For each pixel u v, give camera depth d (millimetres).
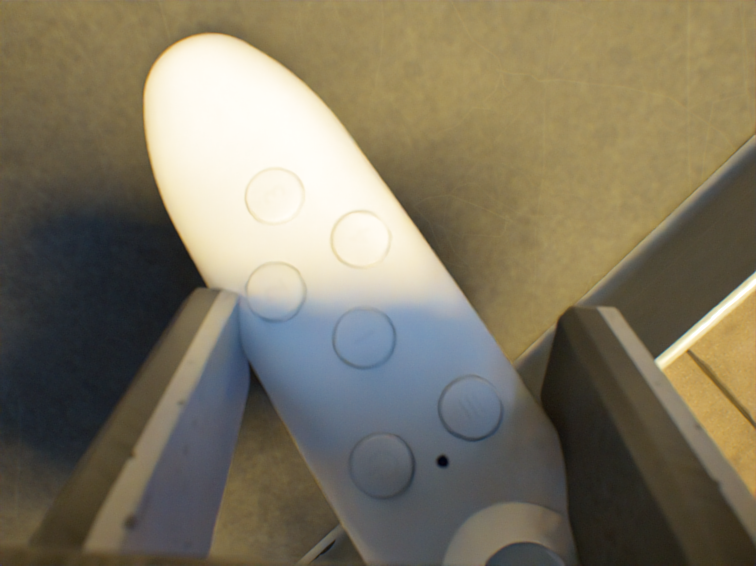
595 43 160
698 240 170
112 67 159
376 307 98
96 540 55
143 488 61
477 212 177
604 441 80
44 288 182
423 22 157
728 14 158
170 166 105
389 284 99
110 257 179
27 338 188
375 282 99
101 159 168
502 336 193
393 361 97
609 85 164
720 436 1261
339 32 157
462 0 155
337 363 97
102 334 188
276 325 99
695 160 173
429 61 161
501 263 184
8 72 158
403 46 159
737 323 1158
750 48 162
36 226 174
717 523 59
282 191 101
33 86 160
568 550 88
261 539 223
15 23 154
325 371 97
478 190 175
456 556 90
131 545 57
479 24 158
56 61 157
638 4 157
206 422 83
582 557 86
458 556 90
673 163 173
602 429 81
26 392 195
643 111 167
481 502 93
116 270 180
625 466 73
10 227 174
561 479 94
